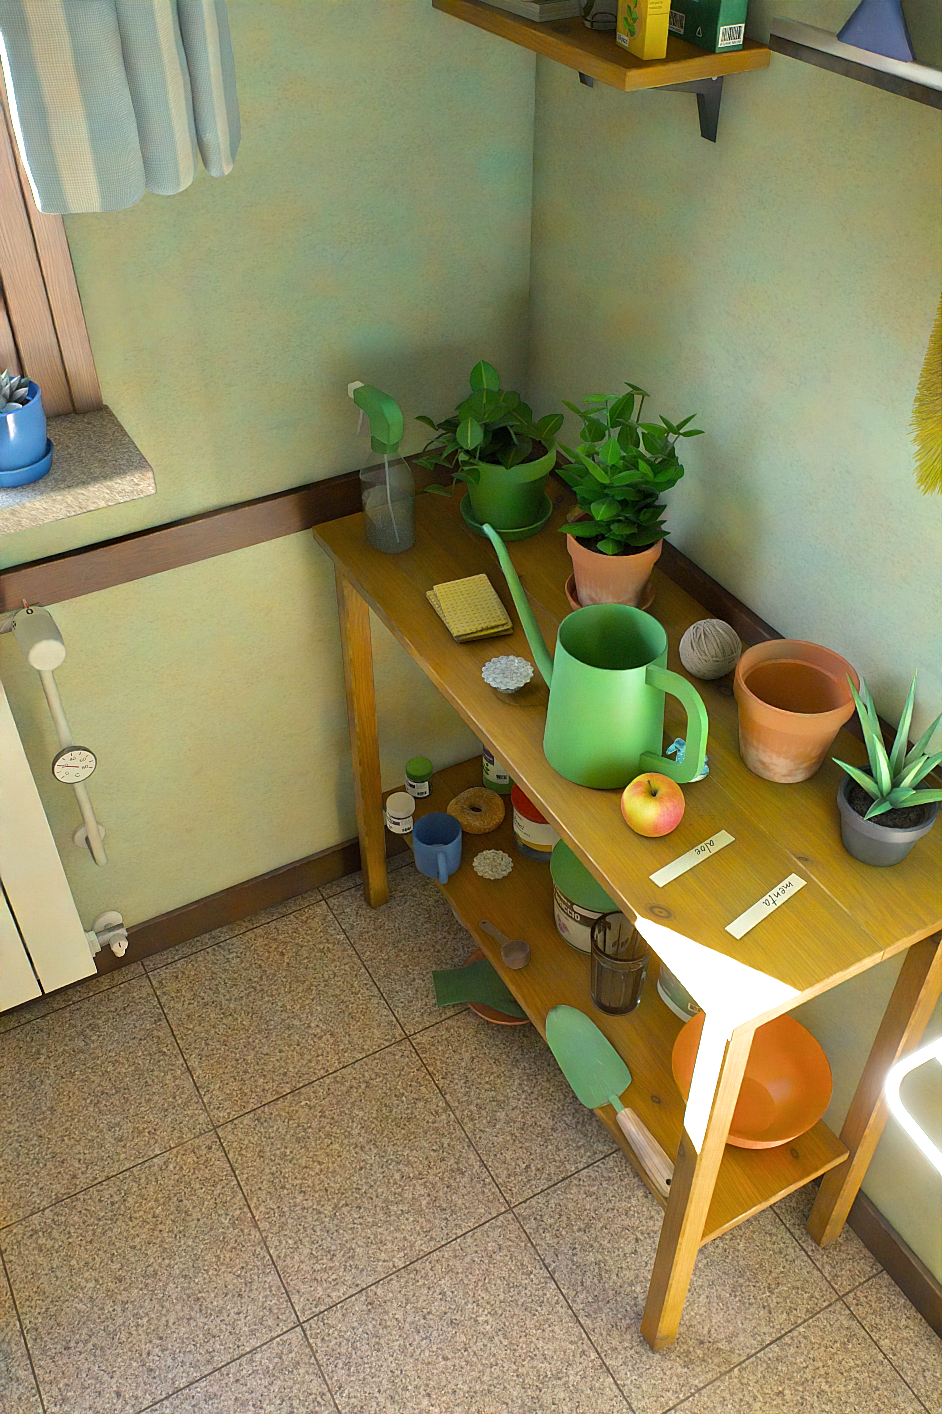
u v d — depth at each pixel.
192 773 1.832
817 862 1.176
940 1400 1.503
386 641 1.871
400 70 1.374
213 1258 1.634
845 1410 1.495
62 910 1.686
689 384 1.389
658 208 1.335
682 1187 1.289
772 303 1.226
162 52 0.971
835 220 1.118
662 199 1.324
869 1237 1.627
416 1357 1.541
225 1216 1.677
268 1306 1.588
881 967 1.428
